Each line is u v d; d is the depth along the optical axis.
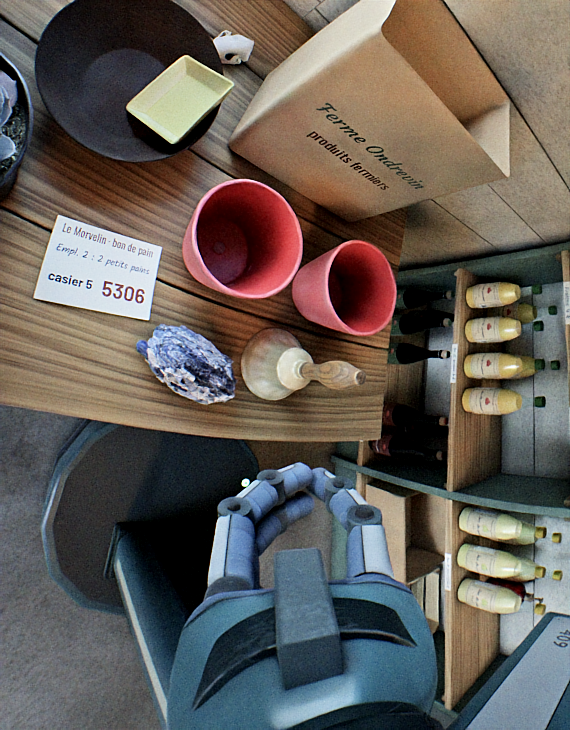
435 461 1.197
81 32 0.158
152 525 0.354
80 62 0.167
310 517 0.862
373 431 0.397
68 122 0.150
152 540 0.317
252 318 0.304
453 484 0.838
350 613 0.050
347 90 0.263
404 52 0.373
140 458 0.405
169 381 0.193
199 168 0.284
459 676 0.491
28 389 0.101
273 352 0.287
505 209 0.971
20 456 0.266
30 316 0.116
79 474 0.287
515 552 0.880
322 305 0.313
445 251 1.251
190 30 0.253
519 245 1.190
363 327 0.358
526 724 0.087
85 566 0.219
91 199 0.178
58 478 0.254
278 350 0.289
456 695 0.446
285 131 0.302
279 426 0.287
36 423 0.318
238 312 0.292
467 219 1.025
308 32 0.458
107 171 0.194
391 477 0.923
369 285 0.409
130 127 0.216
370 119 0.293
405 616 0.060
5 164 0.090
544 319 1.325
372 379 0.429
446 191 0.394
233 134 0.317
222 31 0.322
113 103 0.200
